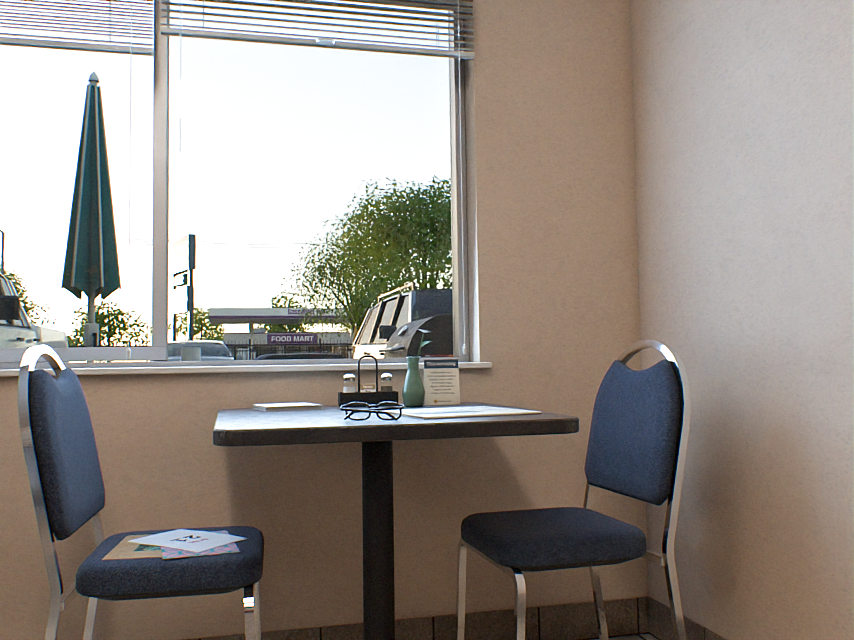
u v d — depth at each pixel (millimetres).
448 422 1617
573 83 2619
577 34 2634
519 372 2512
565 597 2501
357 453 2375
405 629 2368
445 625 2397
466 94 2622
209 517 2265
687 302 2350
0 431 2152
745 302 2086
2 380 2161
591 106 2630
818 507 1827
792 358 1911
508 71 2568
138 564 1659
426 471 2421
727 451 2161
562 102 2606
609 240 2615
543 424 1662
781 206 1950
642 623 2548
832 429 1784
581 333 2570
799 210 1888
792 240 1911
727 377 2161
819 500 1823
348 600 2342
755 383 2046
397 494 2396
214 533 1904
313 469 2342
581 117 2619
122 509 2212
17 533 2146
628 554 1872
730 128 2148
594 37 2648
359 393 2235
